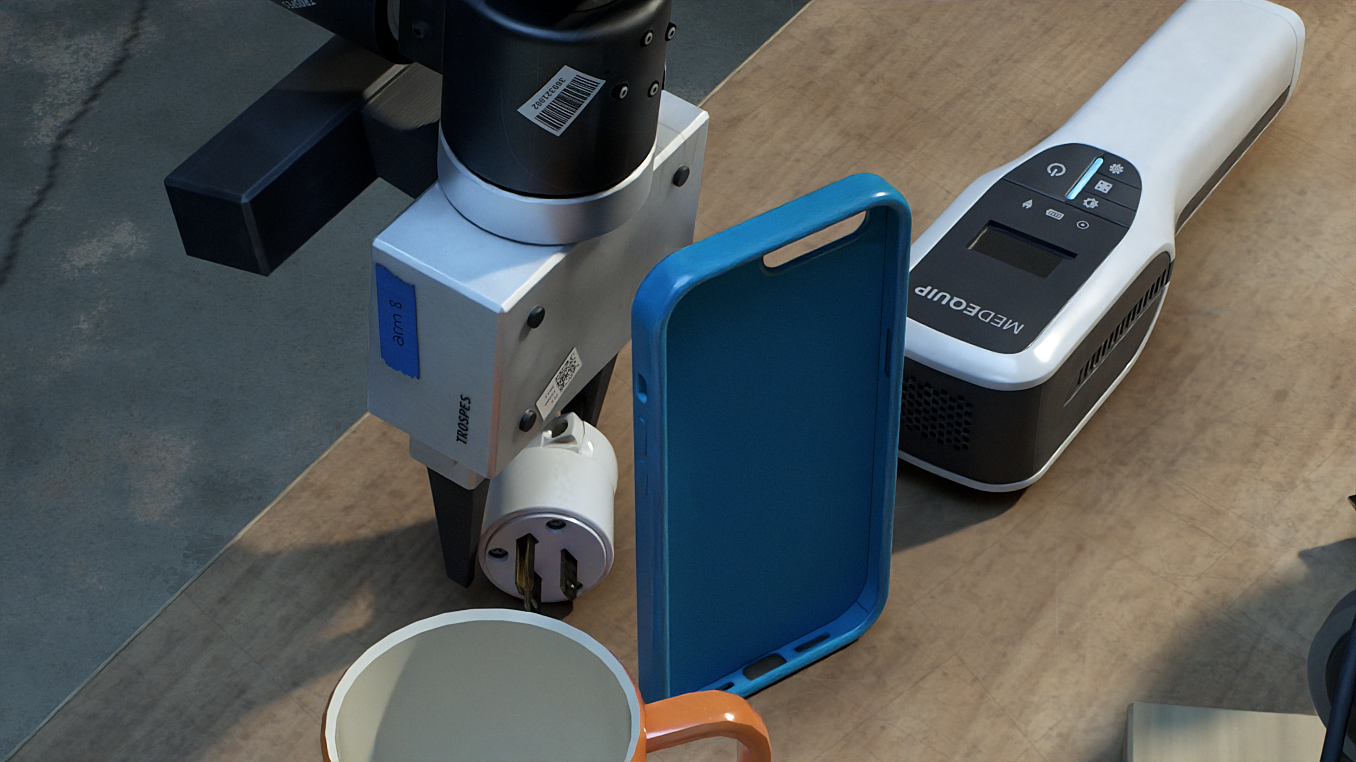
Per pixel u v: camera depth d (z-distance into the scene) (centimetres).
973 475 92.0
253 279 224.1
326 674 88.5
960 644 89.3
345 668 88.6
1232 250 101.4
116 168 233.1
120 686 88.2
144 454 211.6
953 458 91.9
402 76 81.2
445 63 76.1
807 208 76.5
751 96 106.9
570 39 72.9
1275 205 103.1
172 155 234.1
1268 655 89.1
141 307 222.1
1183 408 96.2
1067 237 92.8
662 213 82.8
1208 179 98.0
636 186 78.3
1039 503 93.3
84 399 215.4
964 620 90.0
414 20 75.8
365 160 81.1
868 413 84.2
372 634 89.5
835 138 105.3
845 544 87.6
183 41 244.2
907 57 108.5
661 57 75.6
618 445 94.9
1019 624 89.9
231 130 80.0
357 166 80.9
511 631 77.7
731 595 85.9
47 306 222.2
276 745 86.7
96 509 208.0
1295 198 103.3
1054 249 92.7
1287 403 96.4
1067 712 87.6
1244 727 84.9
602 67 73.8
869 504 87.0
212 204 78.3
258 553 91.8
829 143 105.1
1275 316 99.2
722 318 78.0
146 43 244.1
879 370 83.2
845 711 87.6
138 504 208.3
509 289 77.3
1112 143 95.5
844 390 82.9
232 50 243.3
